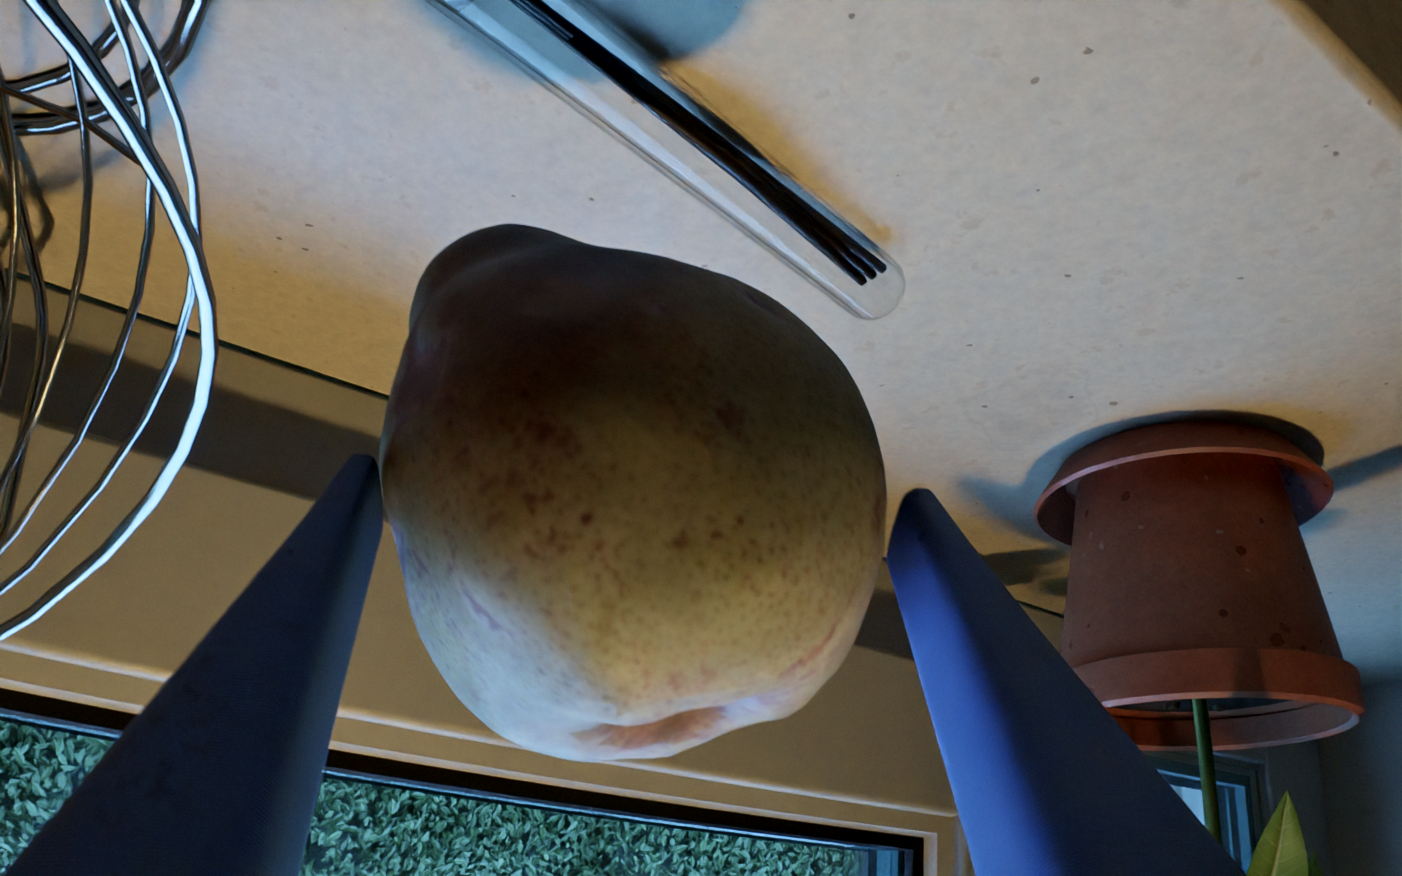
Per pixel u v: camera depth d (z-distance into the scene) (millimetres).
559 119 260
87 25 238
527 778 390
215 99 260
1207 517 364
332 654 109
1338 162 250
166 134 274
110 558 319
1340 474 412
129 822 81
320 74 250
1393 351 326
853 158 265
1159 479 379
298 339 374
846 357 358
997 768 106
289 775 93
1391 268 286
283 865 91
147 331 364
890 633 527
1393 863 675
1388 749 702
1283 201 265
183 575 330
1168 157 255
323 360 387
